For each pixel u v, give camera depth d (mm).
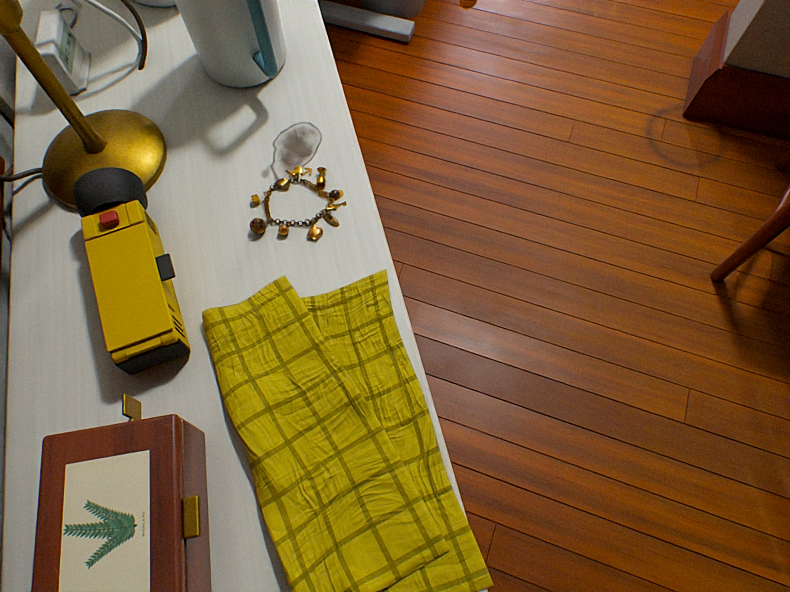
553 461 1192
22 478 479
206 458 481
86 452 410
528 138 1544
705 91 1470
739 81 1418
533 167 1504
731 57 1388
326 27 1744
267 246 565
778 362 1264
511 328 1318
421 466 472
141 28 644
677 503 1150
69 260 565
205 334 528
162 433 414
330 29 1740
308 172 600
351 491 464
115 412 500
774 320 1306
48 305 545
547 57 1664
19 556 453
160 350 485
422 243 1419
